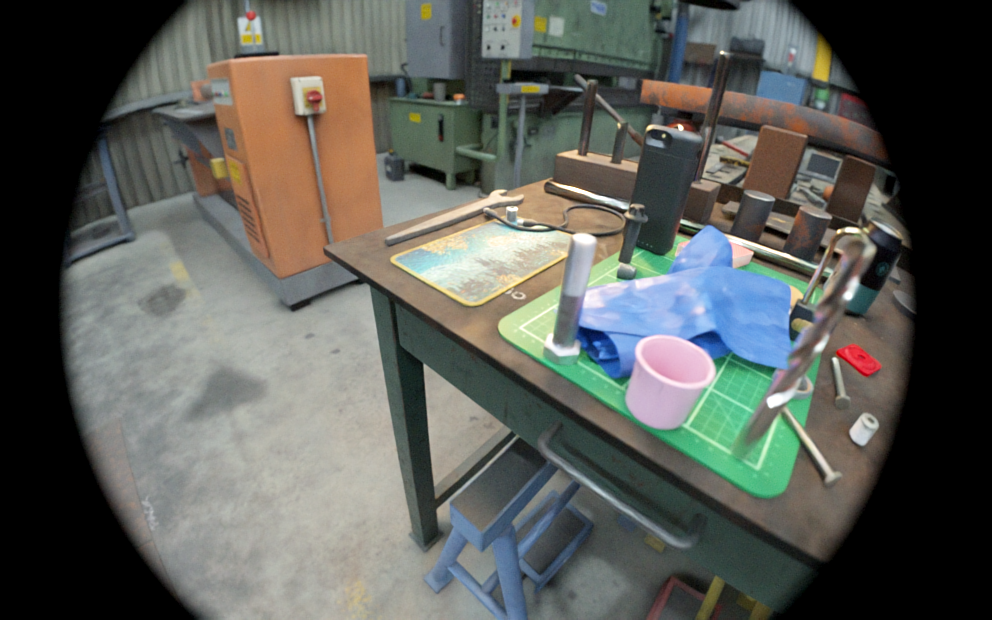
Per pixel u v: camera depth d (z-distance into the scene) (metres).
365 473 1.101
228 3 2.879
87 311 1.695
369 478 1.088
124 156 2.817
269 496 1.012
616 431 0.243
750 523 0.190
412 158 3.717
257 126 1.313
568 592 0.847
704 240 0.356
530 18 2.259
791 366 0.184
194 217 2.823
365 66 1.518
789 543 0.176
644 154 0.434
